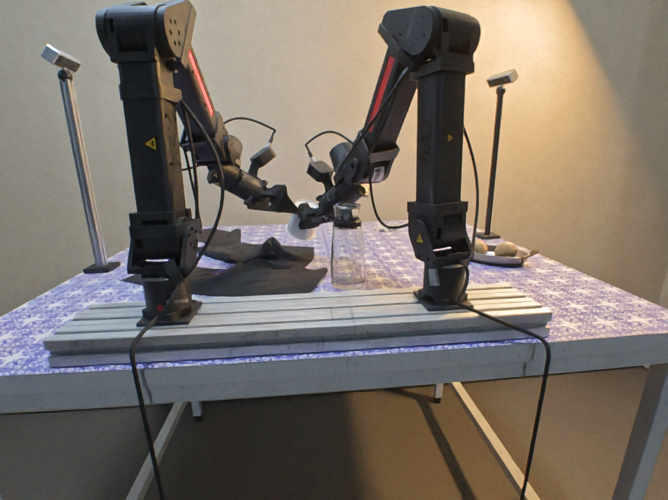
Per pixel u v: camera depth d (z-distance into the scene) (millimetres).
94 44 1231
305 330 470
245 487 1239
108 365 457
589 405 1609
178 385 462
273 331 466
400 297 561
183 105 475
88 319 504
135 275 802
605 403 1618
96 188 1364
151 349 464
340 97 1362
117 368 450
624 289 1733
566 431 1461
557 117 1466
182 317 488
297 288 700
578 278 746
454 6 1313
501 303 532
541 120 1463
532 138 1480
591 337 507
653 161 1563
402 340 489
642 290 1746
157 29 413
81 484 1247
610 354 529
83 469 1310
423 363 488
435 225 489
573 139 1499
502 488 1217
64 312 617
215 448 1410
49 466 1321
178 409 1304
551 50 1390
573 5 1351
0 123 1267
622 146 1529
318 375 477
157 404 1667
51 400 461
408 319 486
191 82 538
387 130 595
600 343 509
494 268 820
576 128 1487
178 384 461
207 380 464
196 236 510
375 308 522
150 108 436
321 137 1396
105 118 1300
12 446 1413
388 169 656
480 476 1266
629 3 1368
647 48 1423
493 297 557
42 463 1334
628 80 1452
